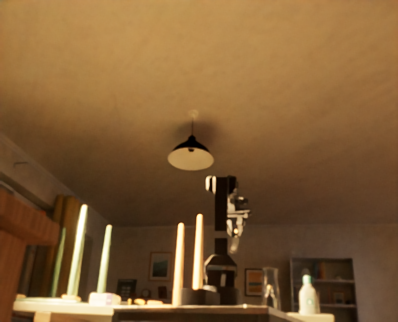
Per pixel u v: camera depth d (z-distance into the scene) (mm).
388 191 4445
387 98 2928
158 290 5802
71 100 3237
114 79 2946
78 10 2367
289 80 2819
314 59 2608
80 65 2827
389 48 2473
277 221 5655
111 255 6304
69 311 1579
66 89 3103
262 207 5183
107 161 4239
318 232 5617
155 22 2411
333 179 4259
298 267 5481
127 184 4786
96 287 5821
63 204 4631
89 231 5640
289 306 5361
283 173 4209
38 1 2326
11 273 511
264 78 2818
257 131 3475
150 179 4599
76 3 2320
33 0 2322
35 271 4545
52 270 4354
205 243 5981
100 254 5982
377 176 4119
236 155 3911
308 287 1464
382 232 5401
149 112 3319
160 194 5011
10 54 2771
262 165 4071
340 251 5450
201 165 3258
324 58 2593
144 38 2540
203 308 970
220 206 1256
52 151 4112
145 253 6169
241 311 915
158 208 5500
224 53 2615
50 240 550
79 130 3675
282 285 5482
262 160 3970
